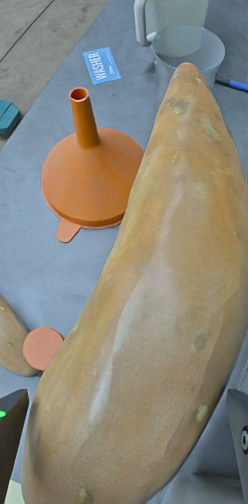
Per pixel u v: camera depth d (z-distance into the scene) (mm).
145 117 521
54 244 475
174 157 124
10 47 1886
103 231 470
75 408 102
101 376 101
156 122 143
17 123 1677
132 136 513
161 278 105
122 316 104
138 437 97
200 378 98
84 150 418
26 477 115
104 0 1928
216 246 108
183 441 100
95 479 96
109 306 109
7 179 520
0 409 104
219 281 103
